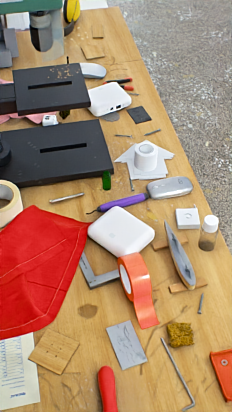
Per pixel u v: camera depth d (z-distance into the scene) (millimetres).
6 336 967
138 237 1090
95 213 1183
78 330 980
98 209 1170
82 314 1003
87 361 937
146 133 1380
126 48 1674
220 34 3508
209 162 2630
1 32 1534
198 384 909
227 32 3527
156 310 1011
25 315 986
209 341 966
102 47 1677
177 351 952
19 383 907
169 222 1166
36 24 1019
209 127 2823
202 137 2765
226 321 995
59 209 1191
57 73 1181
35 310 981
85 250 1110
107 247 1087
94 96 1433
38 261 1080
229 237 2295
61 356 938
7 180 1212
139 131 1386
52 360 933
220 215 2384
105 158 1267
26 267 1064
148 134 1373
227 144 2727
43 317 981
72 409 878
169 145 1347
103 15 1824
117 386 906
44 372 922
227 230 2322
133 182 1253
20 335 968
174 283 1054
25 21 1552
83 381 911
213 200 2448
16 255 1078
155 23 3605
